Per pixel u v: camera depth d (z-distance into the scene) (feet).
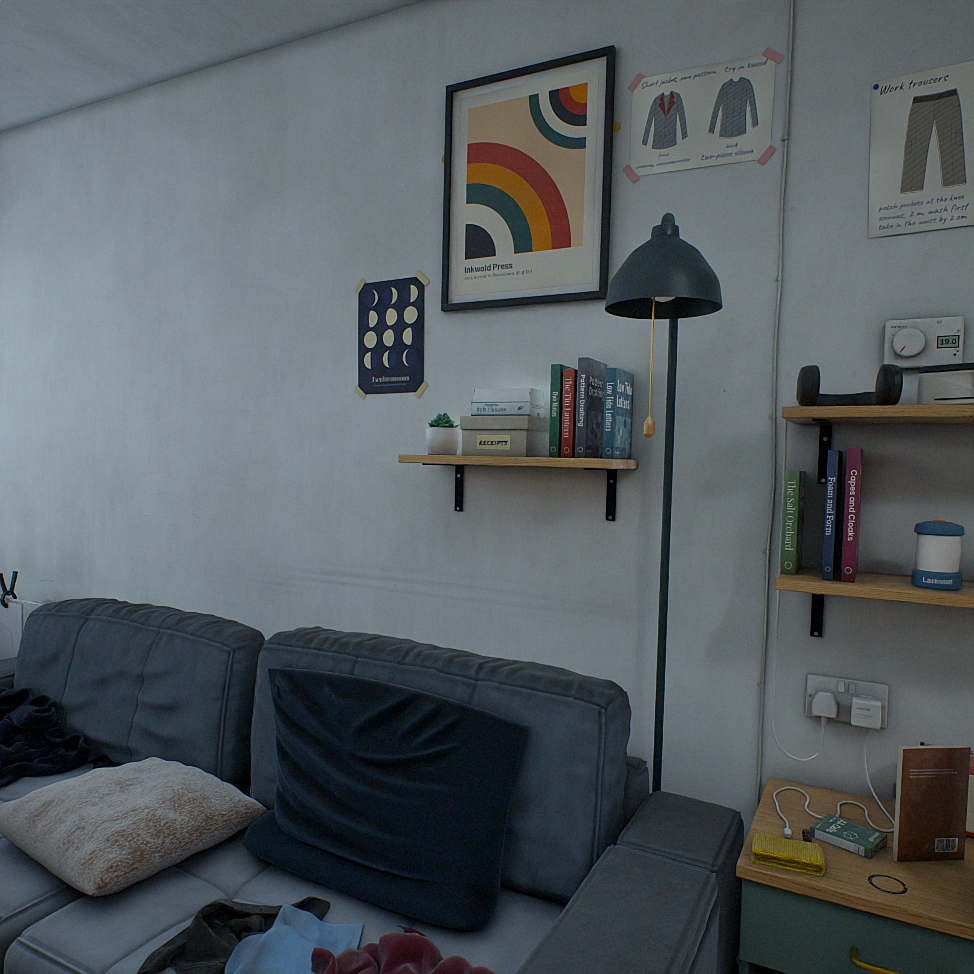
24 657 7.098
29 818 4.907
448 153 6.158
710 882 3.967
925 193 4.646
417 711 4.793
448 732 4.680
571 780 4.512
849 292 4.870
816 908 3.864
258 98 7.171
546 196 5.799
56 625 6.994
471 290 6.132
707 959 3.836
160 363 7.927
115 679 6.459
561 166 5.734
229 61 7.330
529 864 4.584
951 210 4.586
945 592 4.130
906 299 4.722
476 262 6.102
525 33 5.869
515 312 5.987
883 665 4.851
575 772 4.495
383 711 4.871
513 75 5.864
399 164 6.452
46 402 8.859
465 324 6.202
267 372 7.232
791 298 5.034
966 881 3.889
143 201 7.968
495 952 4.157
